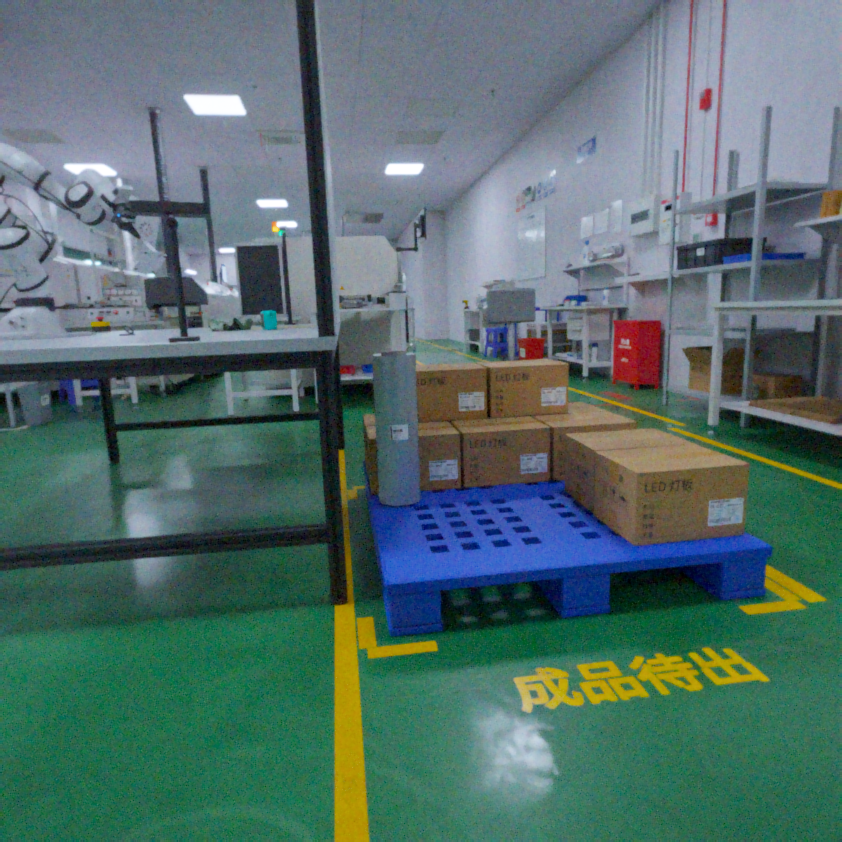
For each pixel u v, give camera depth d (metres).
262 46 5.394
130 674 1.295
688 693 1.167
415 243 5.295
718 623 1.415
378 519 1.802
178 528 2.185
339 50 5.534
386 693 1.199
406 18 4.972
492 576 1.408
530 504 1.889
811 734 1.046
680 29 4.696
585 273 6.738
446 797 0.939
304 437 3.716
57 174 9.783
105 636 1.455
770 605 1.488
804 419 2.849
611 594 1.574
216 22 4.926
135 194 11.553
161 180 7.005
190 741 1.083
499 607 1.526
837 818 0.877
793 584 1.592
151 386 6.776
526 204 8.602
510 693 1.186
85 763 1.039
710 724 1.079
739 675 1.215
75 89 6.239
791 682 1.189
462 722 1.108
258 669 1.296
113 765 1.032
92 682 1.271
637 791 0.937
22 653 1.393
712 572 1.549
